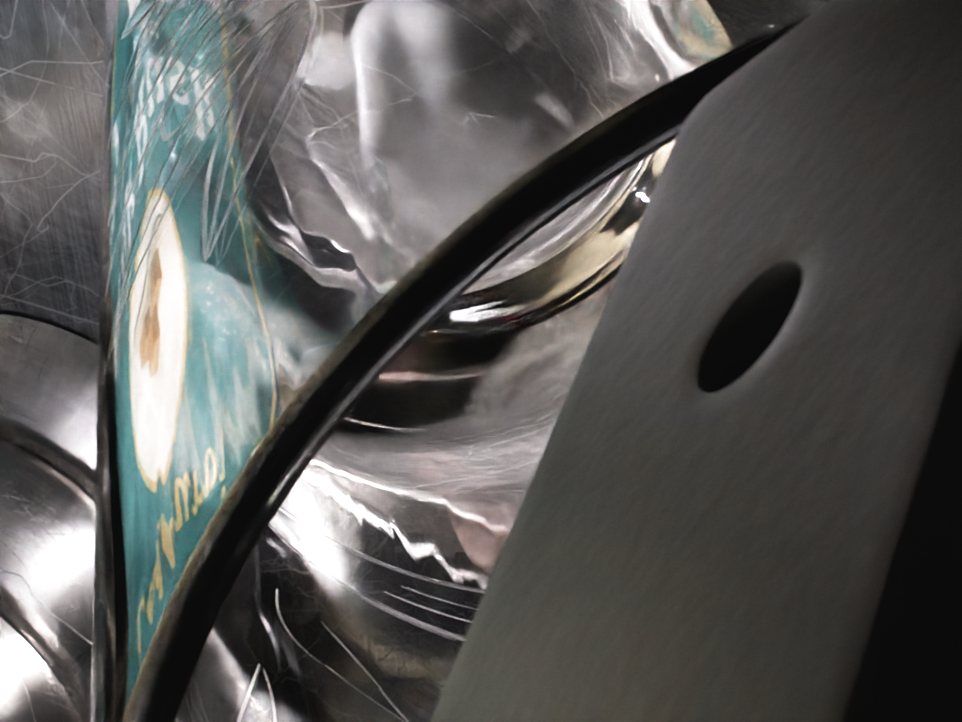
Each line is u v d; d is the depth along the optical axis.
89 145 0.553
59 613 0.504
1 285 0.576
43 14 0.539
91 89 0.546
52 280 0.572
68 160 0.556
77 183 0.558
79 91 0.547
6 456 0.527
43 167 0.558
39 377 0.556
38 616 0.494
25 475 0.525
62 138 0.553
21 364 0.558
